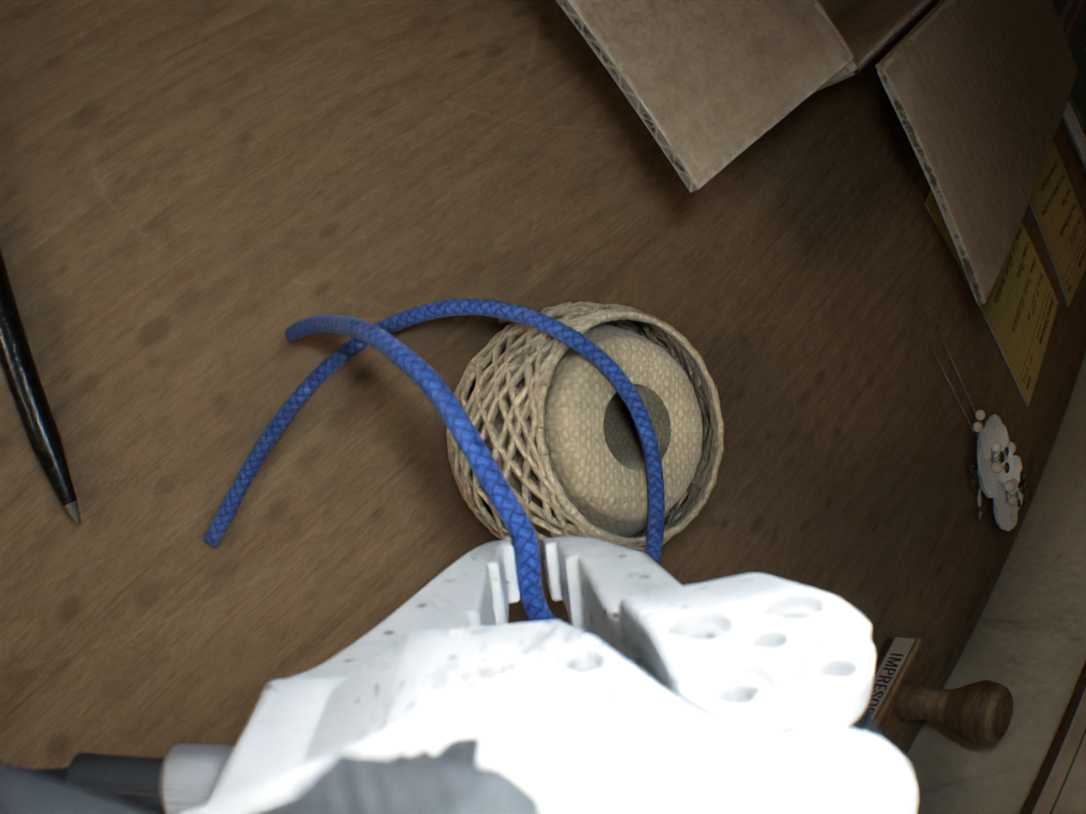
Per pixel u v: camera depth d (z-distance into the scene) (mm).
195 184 210
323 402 227
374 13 243
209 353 210
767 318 324
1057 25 354
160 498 200
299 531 220
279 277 222
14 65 181
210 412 209
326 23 234
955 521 392
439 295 248
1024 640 371
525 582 147
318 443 225
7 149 181
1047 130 318
